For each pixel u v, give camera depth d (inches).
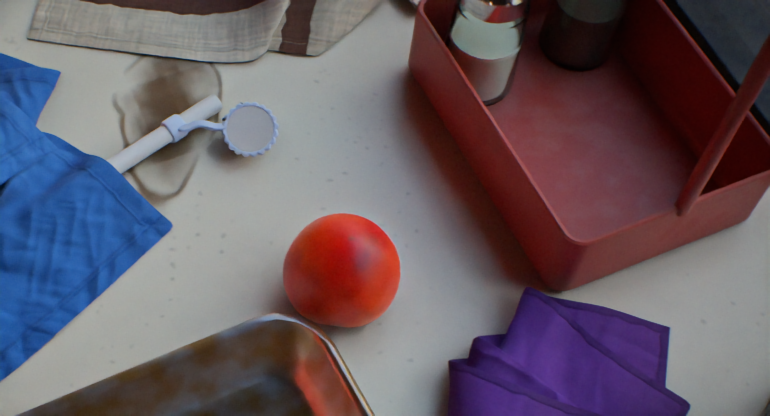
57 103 25.74
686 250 24.24
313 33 26.53
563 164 25.06
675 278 23.92
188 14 26.91
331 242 21.86
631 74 26.25
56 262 23.70
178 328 23.19
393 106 25.86
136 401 21.93
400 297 23.60
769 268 24.07
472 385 21.85
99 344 22.99
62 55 26.37
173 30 26.67
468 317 23.41
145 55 26.39
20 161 24.17
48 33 26.60
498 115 25.65
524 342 22.27
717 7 34.62
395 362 22.92
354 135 25.47
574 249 22.14
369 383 22.70
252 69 26.28
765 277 23.97
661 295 23.73
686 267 24.05
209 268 23.84
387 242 22.27
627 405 22.24
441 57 24.30
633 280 23.88
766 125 32.74
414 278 23.81
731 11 34.56
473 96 23.57
